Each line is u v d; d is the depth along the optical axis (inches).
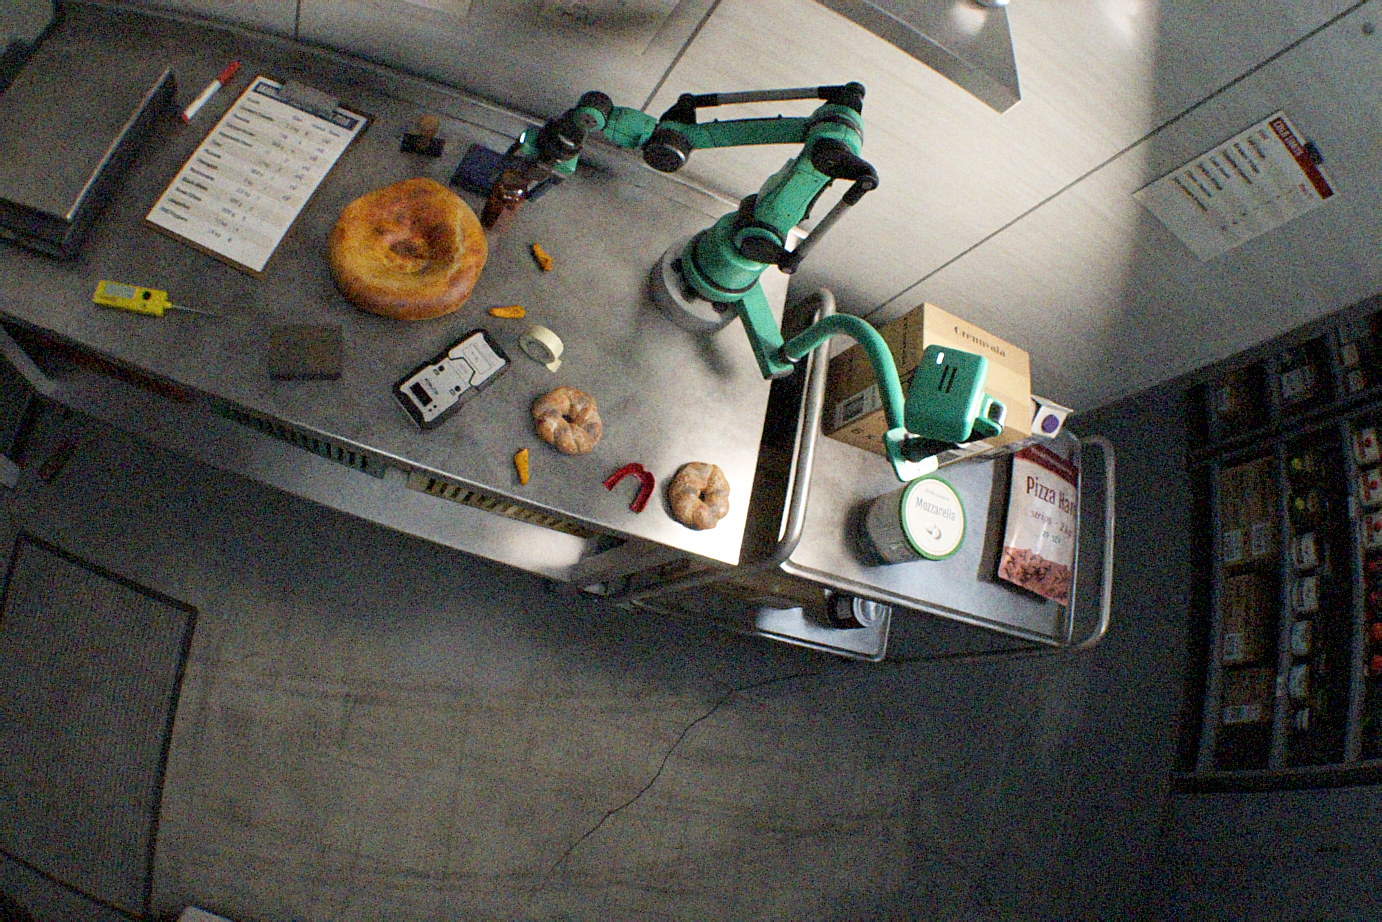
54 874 43.14
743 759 75.51
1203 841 90.76
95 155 29.20
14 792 43.77
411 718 63.80
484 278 40.45
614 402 41.75
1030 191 39.59
